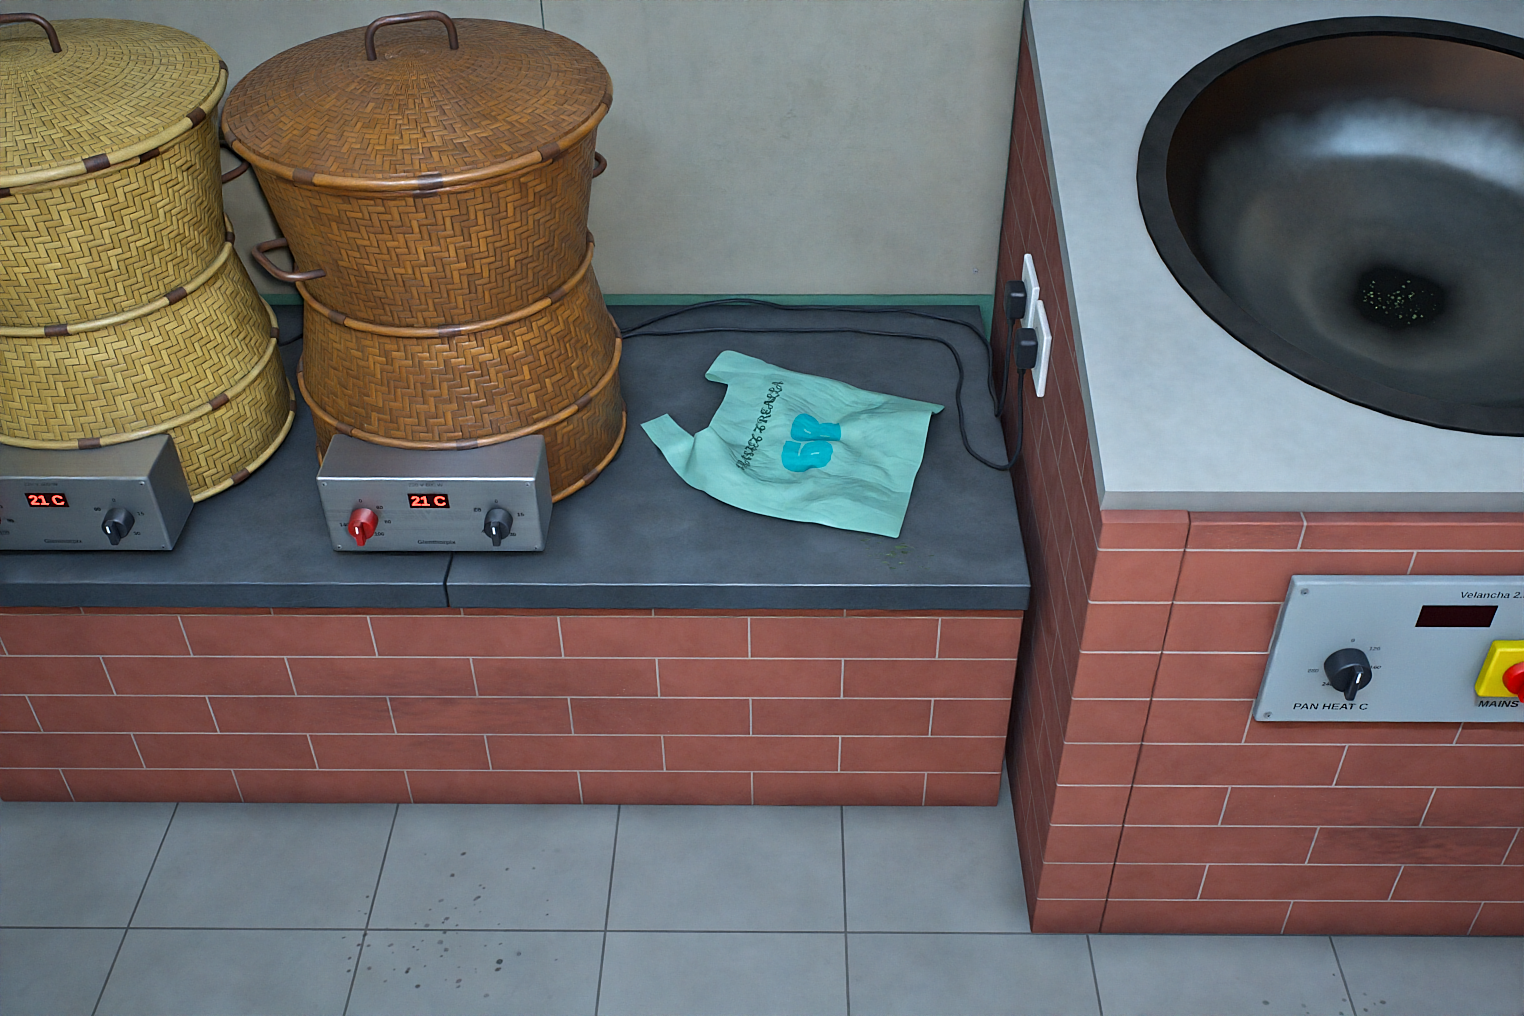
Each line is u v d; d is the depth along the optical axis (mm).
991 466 1915
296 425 2000
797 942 1865
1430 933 1864
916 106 2024
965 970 1833
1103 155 1727
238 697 1909
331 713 1926
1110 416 1494
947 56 1980
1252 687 1593
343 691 1900
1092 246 1638
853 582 1752
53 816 2025
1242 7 1893
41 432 1745
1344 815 1723
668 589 1756
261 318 1902
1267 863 1780
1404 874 1790
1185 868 1788
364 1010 1795
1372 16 1869
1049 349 1739
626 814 2022
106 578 1766
